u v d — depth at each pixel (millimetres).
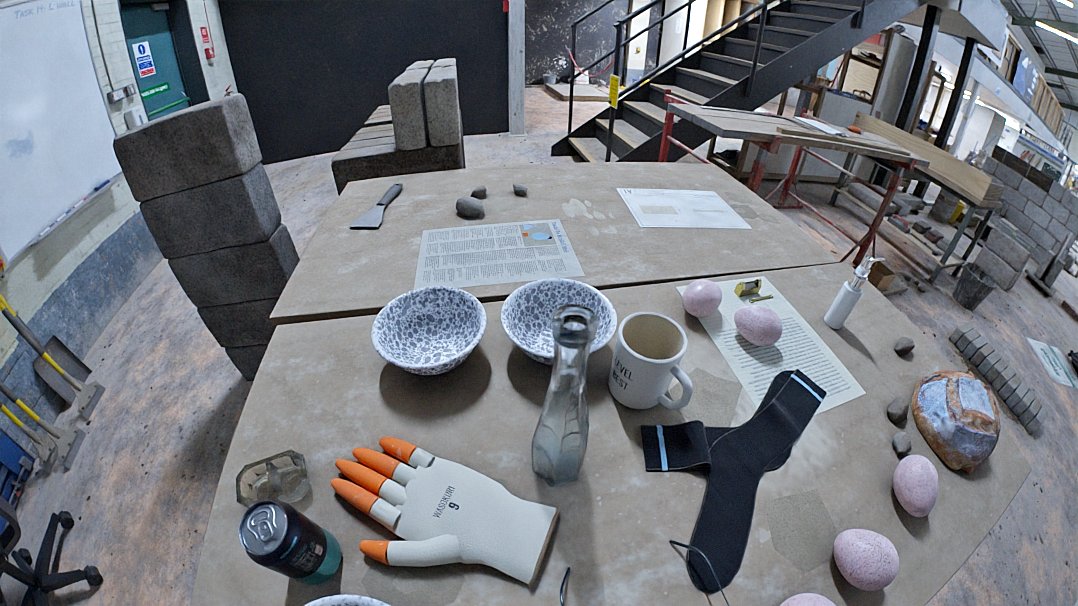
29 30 580
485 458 385
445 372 478
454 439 402
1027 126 5269
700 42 1961
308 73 3106
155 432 1047
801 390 435
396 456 363
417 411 429
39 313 977
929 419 349
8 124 645
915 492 265
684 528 317
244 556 267
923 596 200
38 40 674
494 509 321
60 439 797
